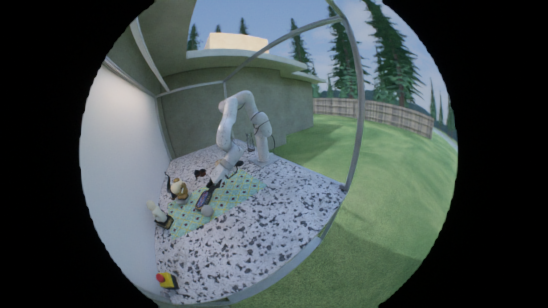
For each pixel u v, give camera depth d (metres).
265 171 0.863
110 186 0.120
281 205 0.548
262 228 0.434
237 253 0.323
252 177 0.800
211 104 2.177
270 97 3.039
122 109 0.257
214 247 0.338
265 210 0.529
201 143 2.276
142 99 0.556
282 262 0.282
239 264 0.279
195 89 1.857
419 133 3.422
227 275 0.229
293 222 0.445
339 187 0.585
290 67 2.699
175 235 0.348
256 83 2.658
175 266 0.198
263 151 0.947
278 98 3.213
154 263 0.147
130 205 0.226
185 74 1.602
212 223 0.457
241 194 0.647
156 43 0.407
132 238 0.124
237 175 0.840
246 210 0.536
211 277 0.208
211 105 2.184
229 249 0.337
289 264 0.650
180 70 1.437
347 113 9.041
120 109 0.234
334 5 0.118
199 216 0.487
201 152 1.429
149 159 0.631
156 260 0.174
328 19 0.242
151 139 0.755
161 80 0.630
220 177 0.562
